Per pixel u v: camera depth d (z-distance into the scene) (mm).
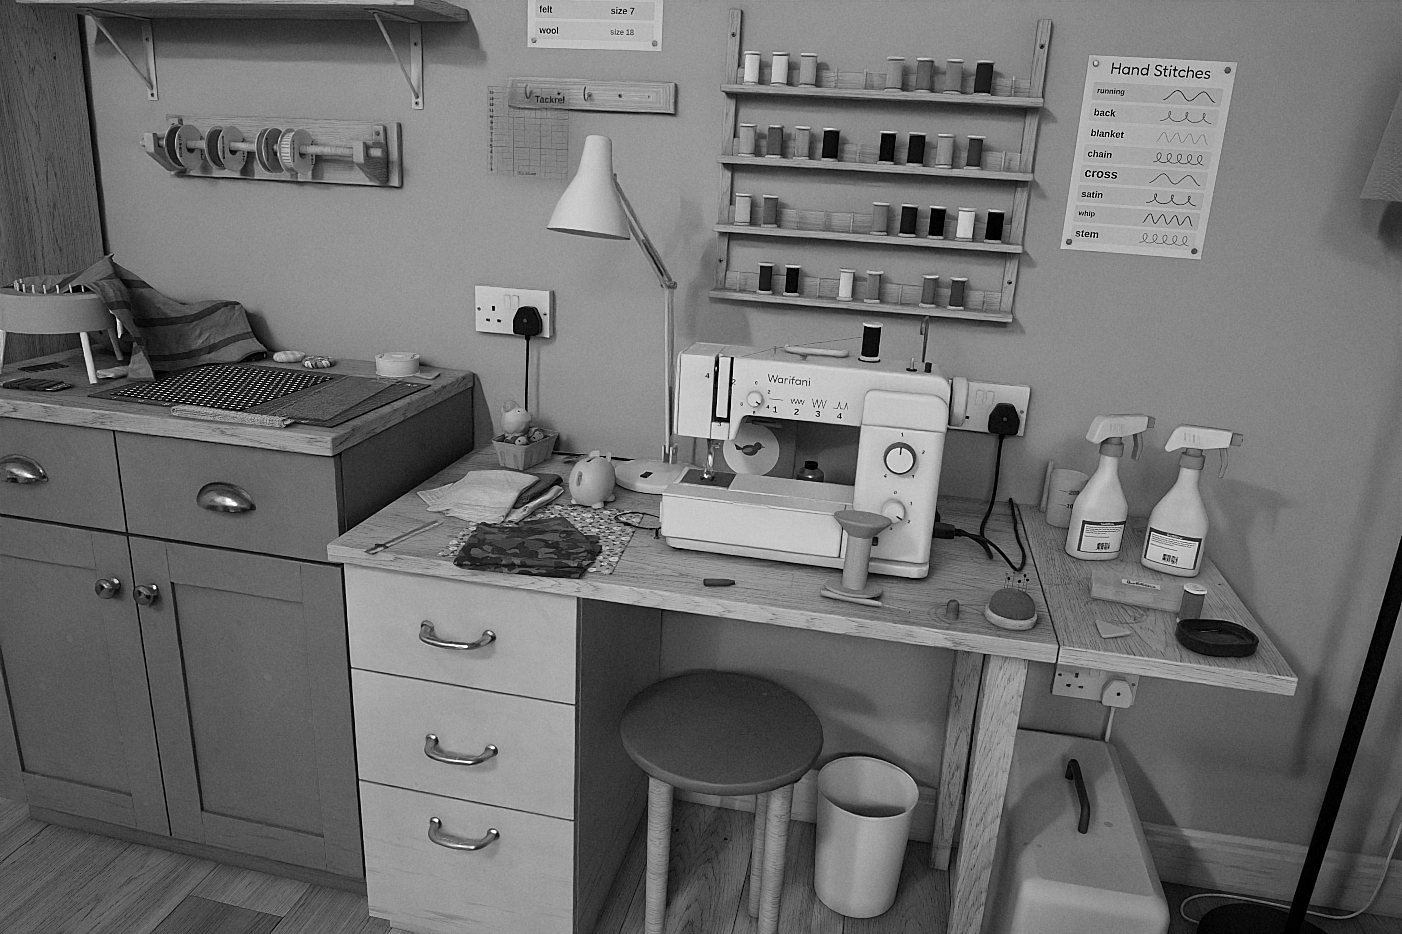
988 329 1661
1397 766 1729
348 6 1548
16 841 1803
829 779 1816
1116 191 1557
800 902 1779
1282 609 1692
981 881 1360
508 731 1435
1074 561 1468
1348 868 1789
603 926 1698
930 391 1320
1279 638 1708
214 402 1534
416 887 1563
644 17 1630
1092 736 1833
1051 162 1566
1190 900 1824
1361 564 1643
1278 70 1462
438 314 1862
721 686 1630
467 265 1822
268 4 1559
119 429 1474
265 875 1766
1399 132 1270
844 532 1363
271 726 1609
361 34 1738
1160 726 1800
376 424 1524
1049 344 1648
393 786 1515
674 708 1557
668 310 1647
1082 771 1616
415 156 1782
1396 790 1741
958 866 1375
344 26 1740
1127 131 1529
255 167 1834
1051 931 1355
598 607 1455
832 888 1748
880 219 1596
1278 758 1771
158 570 1555
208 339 1832
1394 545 1623
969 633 1223
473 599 1382
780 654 1919
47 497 1561
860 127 1611
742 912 1748
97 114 1891
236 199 1881
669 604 1296
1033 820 1486
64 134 1825
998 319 1594
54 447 1529
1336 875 1796
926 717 1893
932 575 1390
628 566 1366
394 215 1823
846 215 1641
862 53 1578
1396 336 1532
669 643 1963
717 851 1901
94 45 1850
